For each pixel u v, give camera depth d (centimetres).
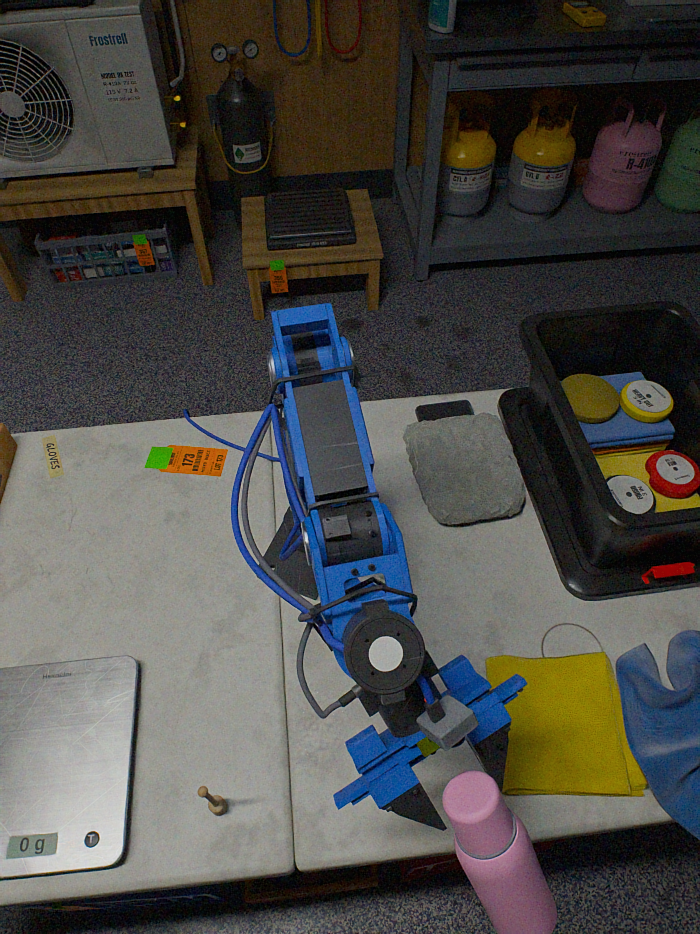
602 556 95.2
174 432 118.5
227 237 282.6
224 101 241.1
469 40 188.3
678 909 133.9
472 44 189.3
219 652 93.3
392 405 121.7
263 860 77.5
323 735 86.2
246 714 88.0
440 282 261.4
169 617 96.7
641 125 237.7
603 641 93.4
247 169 260.5
